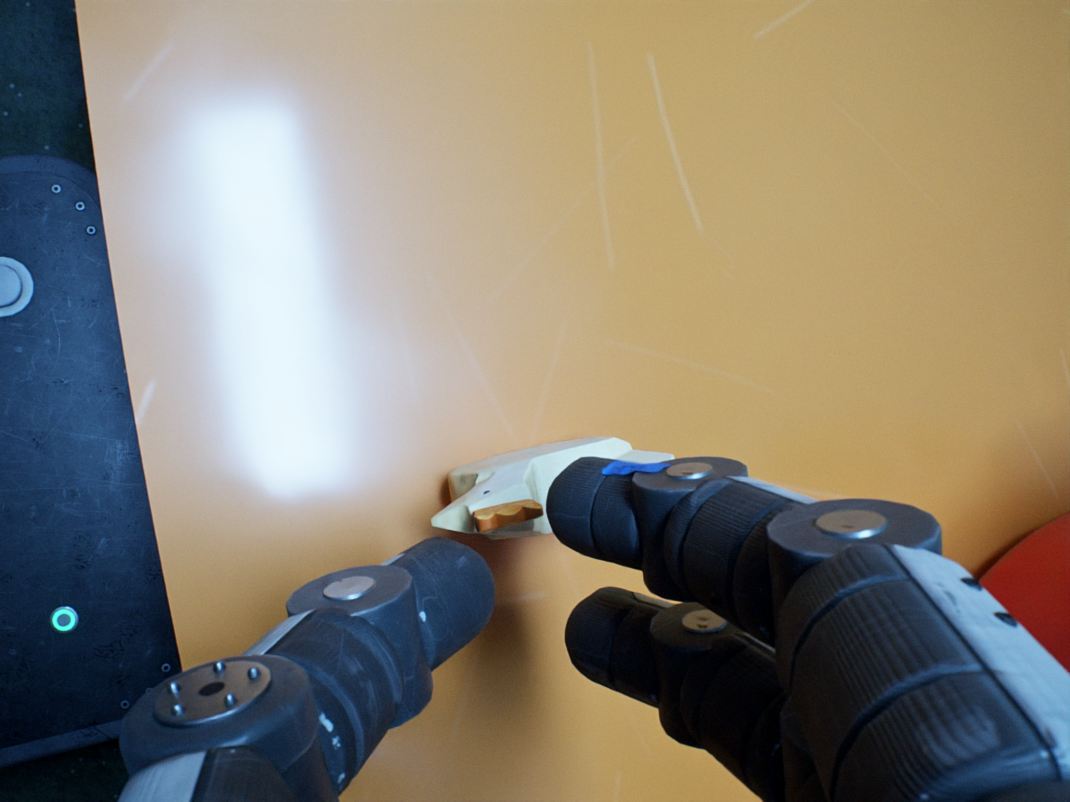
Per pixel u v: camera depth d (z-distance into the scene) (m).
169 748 0.099
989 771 0.058
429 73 0.261
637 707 0.282
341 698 0.123
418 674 0.149
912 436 0.331
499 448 0.267
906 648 0.075
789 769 0.115
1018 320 0.356
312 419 0.246
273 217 0.243
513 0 0.273
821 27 0.320
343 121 0.251
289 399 0.243
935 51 0.343
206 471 0.234
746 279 0.303
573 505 0.159
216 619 0.234
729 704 0.131
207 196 0.236
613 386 0.282
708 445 0.295
